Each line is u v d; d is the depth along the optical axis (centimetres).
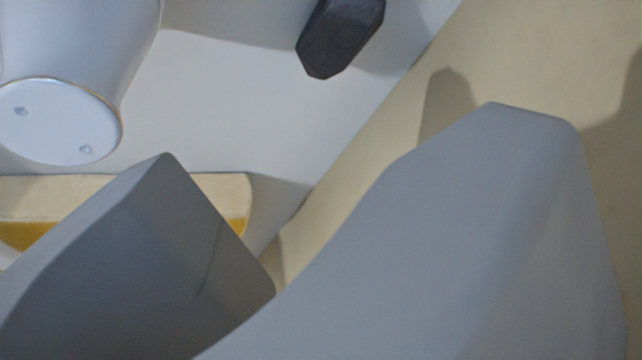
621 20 16.9
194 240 14.7
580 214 8.9
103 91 15.0
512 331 6.8
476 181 8.1
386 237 7.6
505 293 6.6
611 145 16.4
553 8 19.5
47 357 10.6
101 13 16.0
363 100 28.5
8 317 10.2
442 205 7.8
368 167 28.7
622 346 11.4
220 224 16.3
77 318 11.5
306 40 23.0
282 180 33.2
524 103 19.8
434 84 24.9
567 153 8.5
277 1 23.3
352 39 22.7
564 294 8.1
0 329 9.9
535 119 9.1
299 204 35.4
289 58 25.8
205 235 15.3
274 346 6.8
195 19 23.6
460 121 9.7
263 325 7.1
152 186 13.8
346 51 23.1
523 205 7.5
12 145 15.5
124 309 12.5
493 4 22.4
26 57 14.7
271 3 23.3
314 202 33.6
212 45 24.7
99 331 11.9
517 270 6.8
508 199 7.5
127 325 12.6
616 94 16.6
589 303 9.3
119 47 16.3
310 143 30.8
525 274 7.0
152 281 13.2
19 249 31.2
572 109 17.9
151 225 13.3
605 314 10.2
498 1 22.2
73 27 15.4
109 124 15.3
